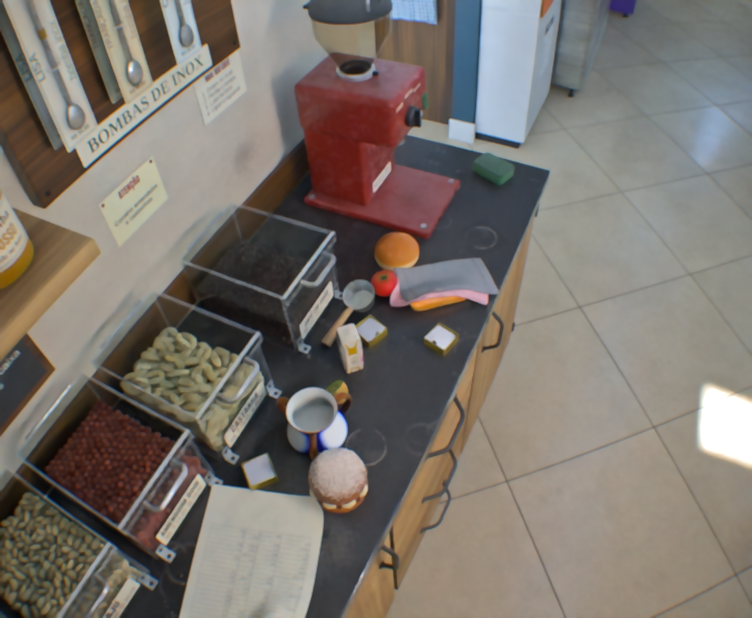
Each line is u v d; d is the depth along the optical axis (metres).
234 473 1.008
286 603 0.844
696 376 2.080
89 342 1.019
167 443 0.946
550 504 1.816
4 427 0.860
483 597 1.640
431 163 1.549
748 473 1.802
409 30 2.892
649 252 2.516
